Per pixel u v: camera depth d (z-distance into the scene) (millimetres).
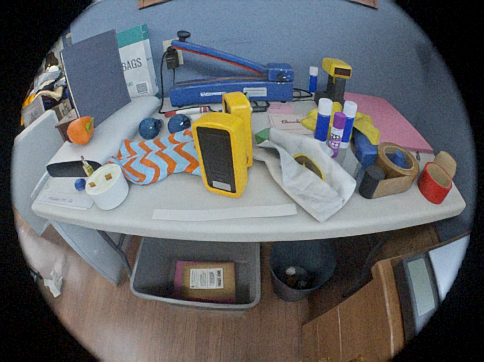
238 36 624
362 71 670
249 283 929
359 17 508
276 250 814
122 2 467
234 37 627
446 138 561
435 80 549
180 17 560
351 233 325
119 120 520
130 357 594
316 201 320
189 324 779
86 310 739
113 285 894
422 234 694
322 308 803
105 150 420
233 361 641
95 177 348
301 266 969
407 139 467
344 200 333
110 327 701
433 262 180
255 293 662
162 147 474
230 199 362
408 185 327
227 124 269
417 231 734
